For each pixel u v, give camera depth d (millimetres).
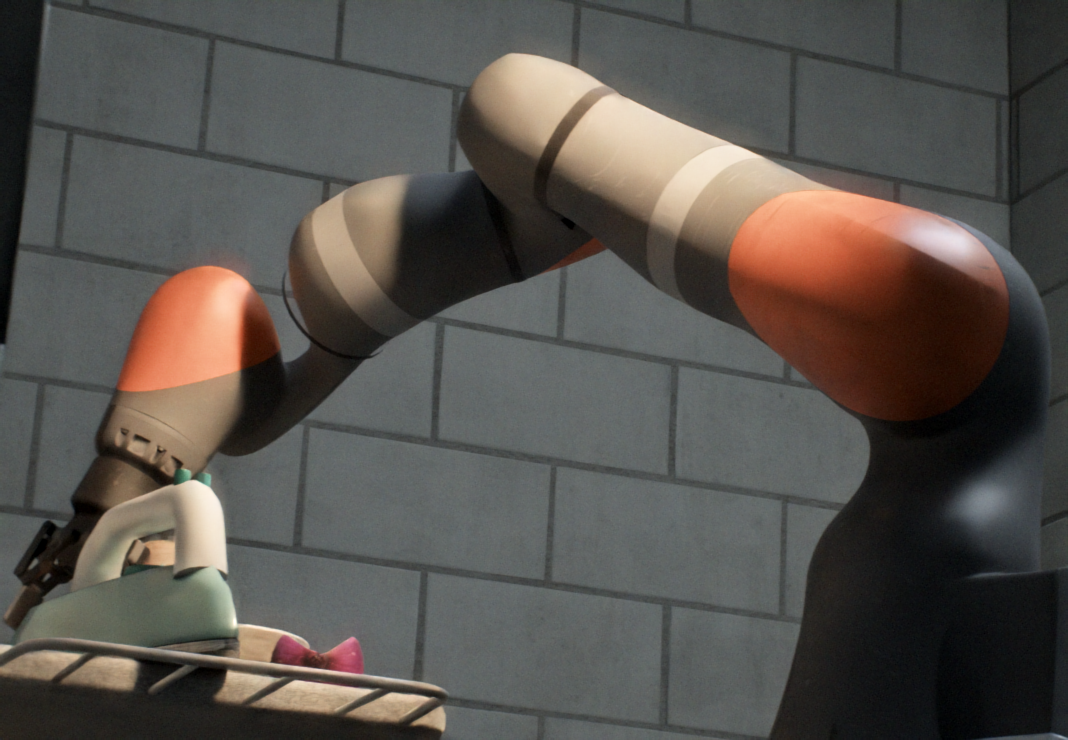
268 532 4376
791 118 5009
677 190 2102
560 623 4534
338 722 1868
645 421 4707
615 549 4613
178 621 1815
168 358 2349
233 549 4344
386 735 1896
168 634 1815
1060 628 1811
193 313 2358
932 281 1889
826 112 5041
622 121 2148
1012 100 5214
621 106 2160
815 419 4844
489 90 2193
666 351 4762
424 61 4734
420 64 4730
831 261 1913
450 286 2300
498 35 4809
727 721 4605
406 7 4751
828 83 5062
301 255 2305
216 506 1868
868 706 1817
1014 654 1820
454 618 4460
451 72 4749
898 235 1908
